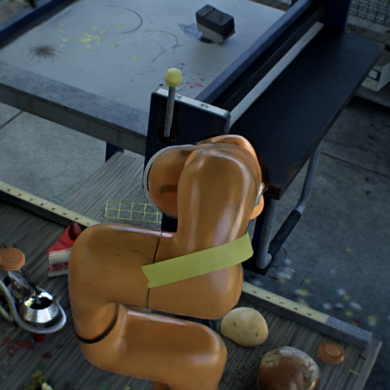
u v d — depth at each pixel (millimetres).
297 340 1424
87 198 2570
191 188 824
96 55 2002
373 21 3329
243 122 1836
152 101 1646
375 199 3143
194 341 996
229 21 2068
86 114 1774
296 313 1446
